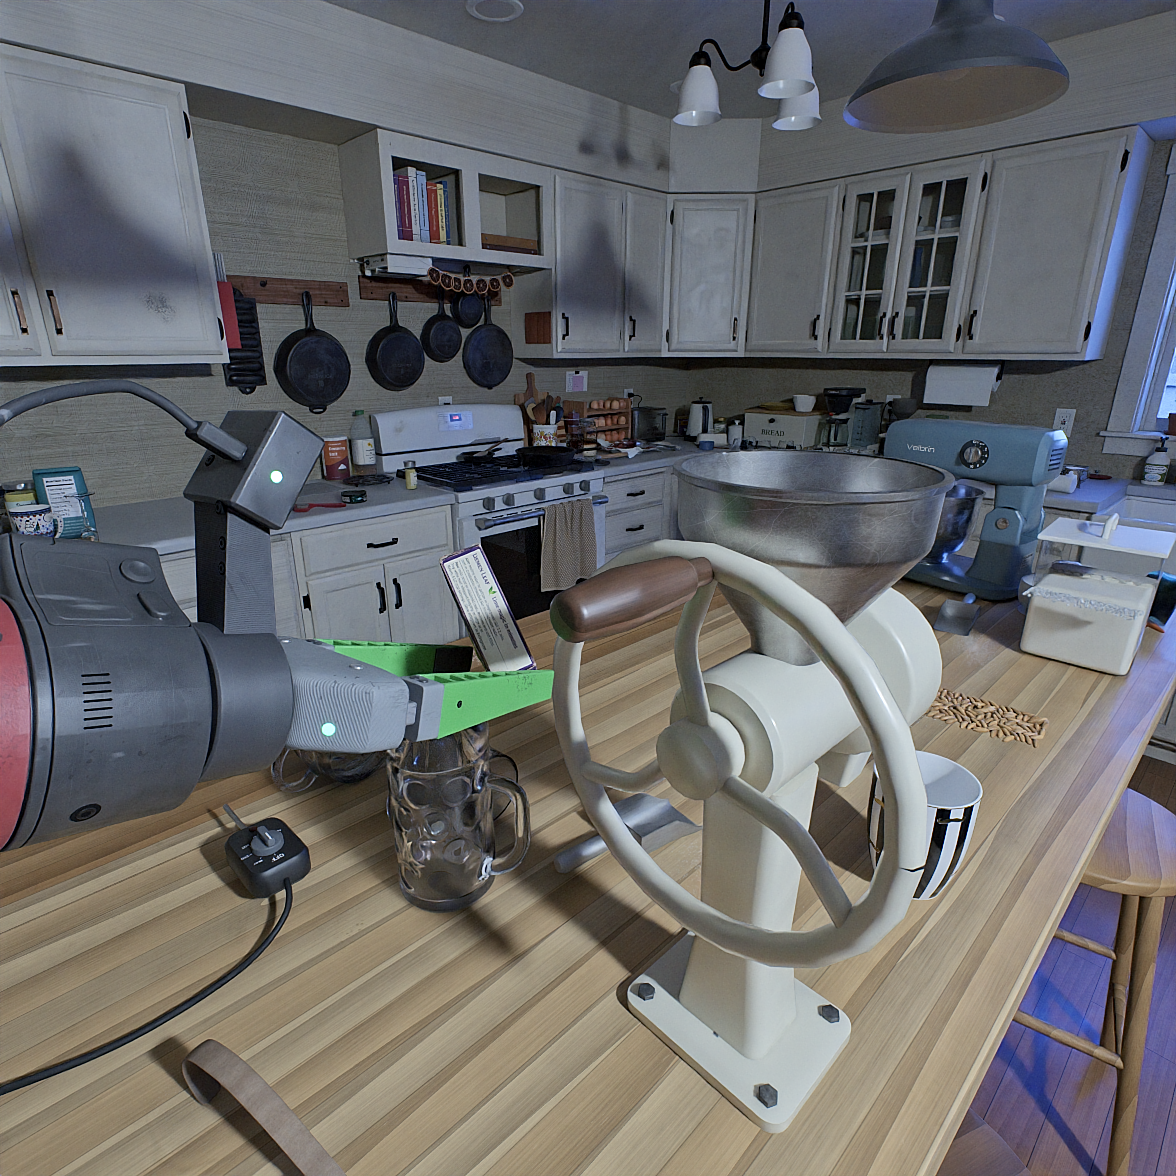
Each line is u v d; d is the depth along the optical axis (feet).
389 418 9.428
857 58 8.380
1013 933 2.119
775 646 1.461
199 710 0.779
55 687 0.672
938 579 5.077
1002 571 4.853
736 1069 1.674
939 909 2.210
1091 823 2.609
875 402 10.957
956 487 5.516
